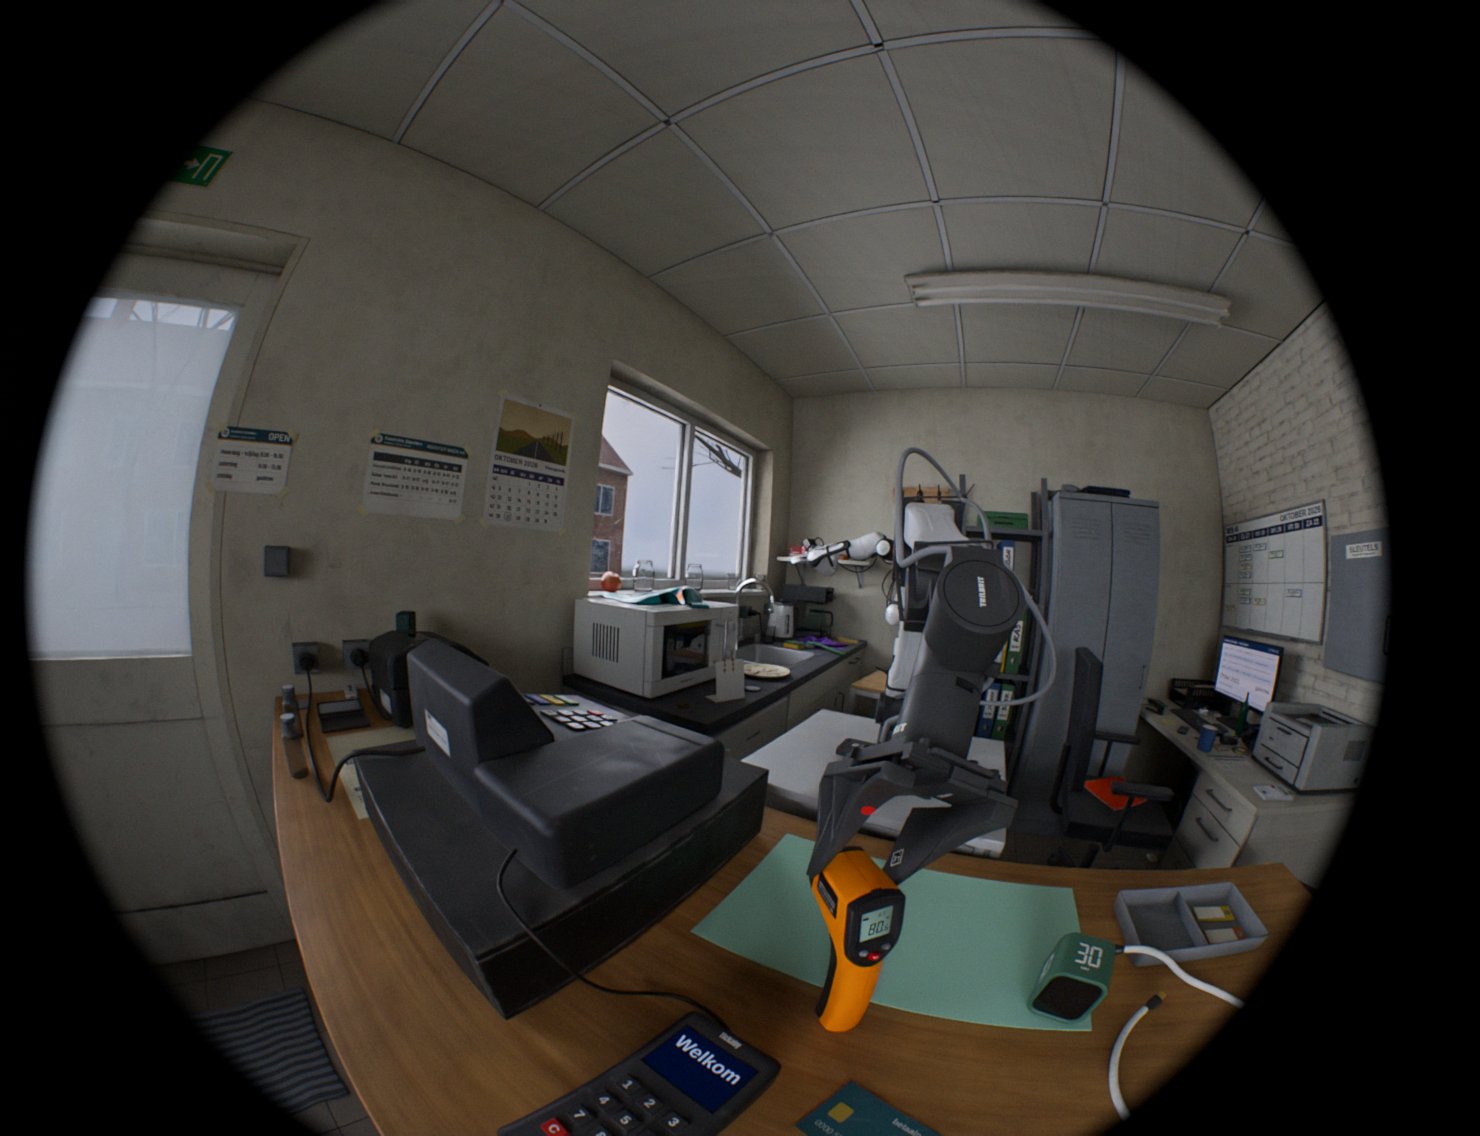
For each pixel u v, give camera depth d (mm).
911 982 207
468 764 306
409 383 808
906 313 1506
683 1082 113
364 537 780
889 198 834
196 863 305
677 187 911
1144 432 1398
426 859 223
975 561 218
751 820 444
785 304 1619
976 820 186
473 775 282
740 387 2165
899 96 413
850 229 1039
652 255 1302
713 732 1037
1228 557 1028
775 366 2296
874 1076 119
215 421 441
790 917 316
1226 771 494
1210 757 613
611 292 1323
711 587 2307
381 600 832
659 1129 77
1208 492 1138
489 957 158
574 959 215
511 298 994
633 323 1448
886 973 224
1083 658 1027
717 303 1662
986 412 2028
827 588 2442
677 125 634
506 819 250
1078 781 890
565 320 1184
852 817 215
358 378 684
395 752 362
